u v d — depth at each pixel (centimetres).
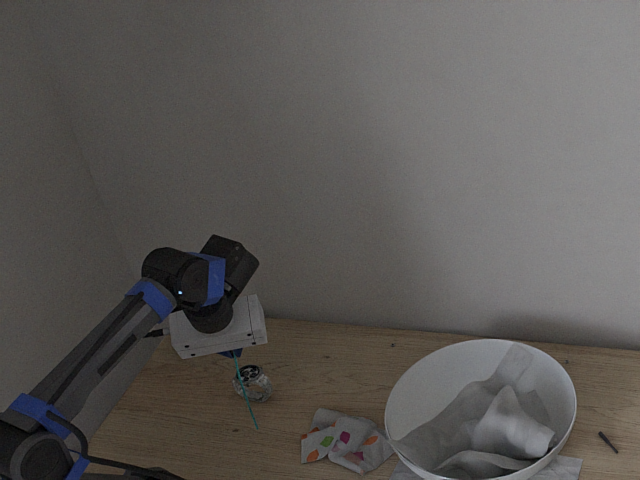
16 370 151.5
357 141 151.9
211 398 161.9
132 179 165.2
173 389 163.9
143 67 149.9
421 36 138.2
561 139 145.2
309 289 174.8
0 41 143.0
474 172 151.9
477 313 171.4
